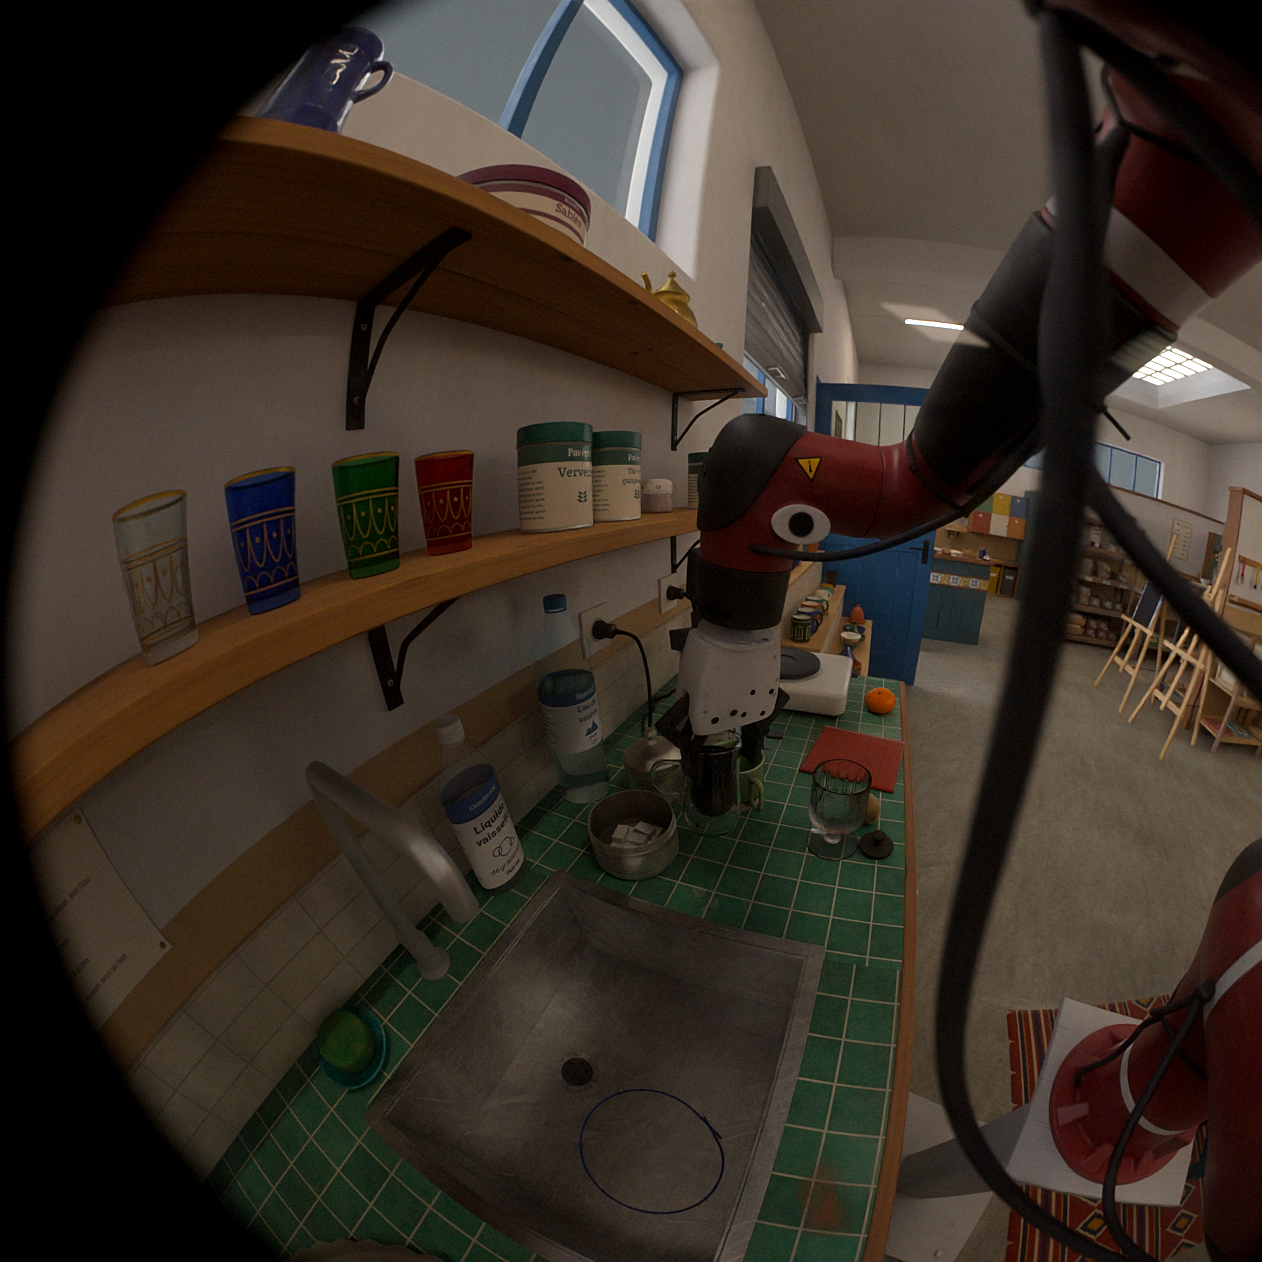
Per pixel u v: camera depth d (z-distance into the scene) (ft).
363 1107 0.443
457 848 1.474
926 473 0.924
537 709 1.998
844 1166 0.651
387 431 0.949
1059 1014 1.092
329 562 0.865
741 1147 0.946
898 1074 0.923
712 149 2.056
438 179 0.327
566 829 1.895
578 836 1.863
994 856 0.179
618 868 1.605
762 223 3.615
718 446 1.014
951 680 11.192
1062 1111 0.697
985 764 0.180
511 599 1.765
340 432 0.773
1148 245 0.221
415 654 1.278
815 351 7.954
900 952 1.373
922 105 2.825
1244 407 9.142
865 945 1.413
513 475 1.613
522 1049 1.178
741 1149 0.938
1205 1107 0.309
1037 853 5.329
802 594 7.090
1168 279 0.244
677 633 1.536
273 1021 0.417
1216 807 5.534
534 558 1.012
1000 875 0.186
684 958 1.561
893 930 1.472
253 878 0.557
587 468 1.376
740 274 3.439
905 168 4.865
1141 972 3.129
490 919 1.337
